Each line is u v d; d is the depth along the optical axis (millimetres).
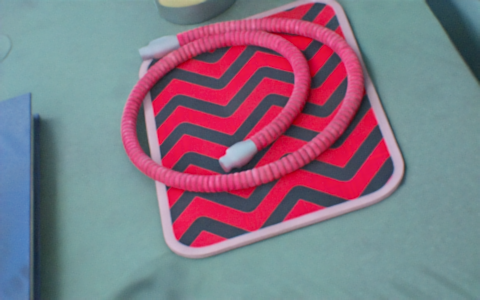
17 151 922
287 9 990
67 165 933
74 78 1013
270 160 865
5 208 877
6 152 925
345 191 821
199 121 919
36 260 861
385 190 811
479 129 833
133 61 1006
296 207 824
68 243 869
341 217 810
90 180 912
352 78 886
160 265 826
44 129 974
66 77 1017
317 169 845
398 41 926
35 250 869
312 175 842
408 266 763
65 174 926
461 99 859
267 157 868
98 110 972
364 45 934
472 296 732
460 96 862
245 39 963
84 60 1028
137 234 855
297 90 894
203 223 838
